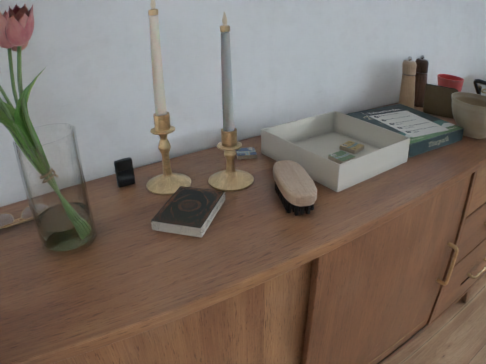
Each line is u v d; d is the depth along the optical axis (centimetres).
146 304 51.3
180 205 71.2
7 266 57.2
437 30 135.1
